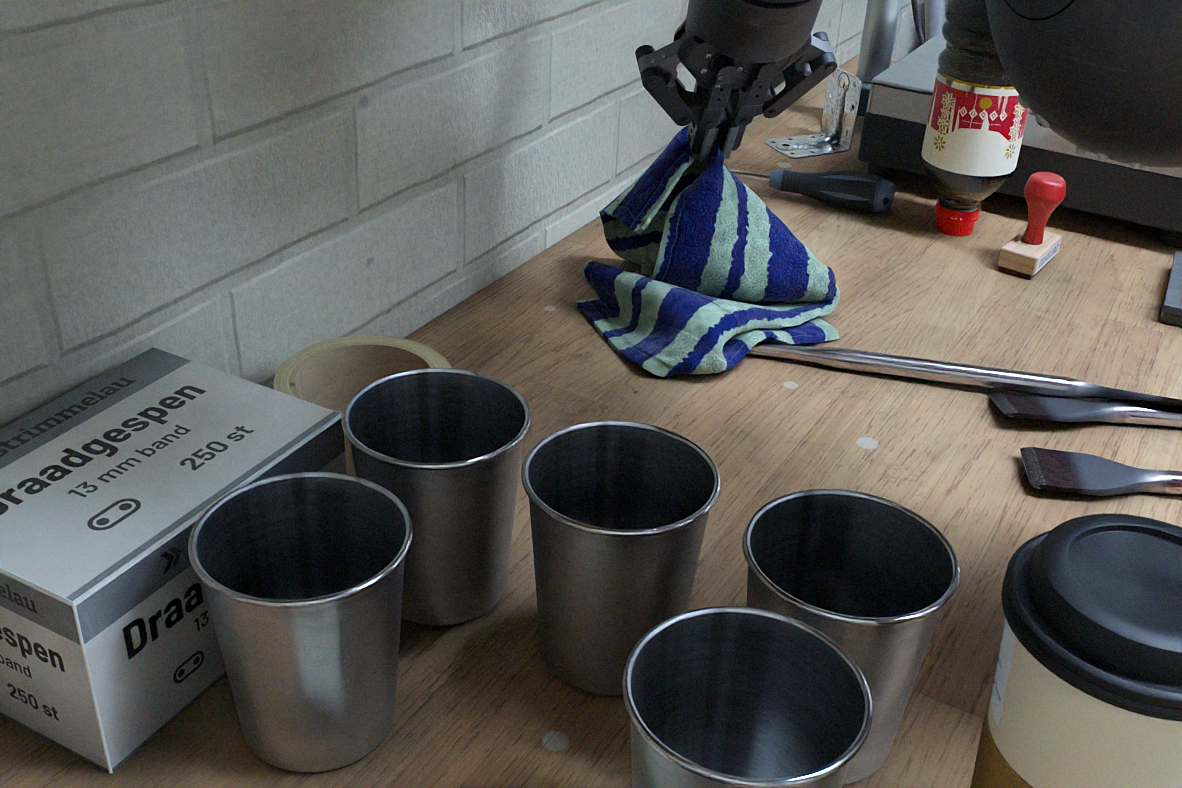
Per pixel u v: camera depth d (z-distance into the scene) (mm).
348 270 766
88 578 471
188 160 626
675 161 839
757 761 487
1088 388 792
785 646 460
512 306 884
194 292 657
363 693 496
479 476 544
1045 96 390
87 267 591
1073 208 1060
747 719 480
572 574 519
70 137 561
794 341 843
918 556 518
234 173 657
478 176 862
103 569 476
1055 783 384
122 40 570
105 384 592
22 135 539
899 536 524
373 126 746
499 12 826
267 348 722
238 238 674
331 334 771
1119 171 1027
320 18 679
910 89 1066
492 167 875
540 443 548
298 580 541
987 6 403
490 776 515
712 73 759
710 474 539
